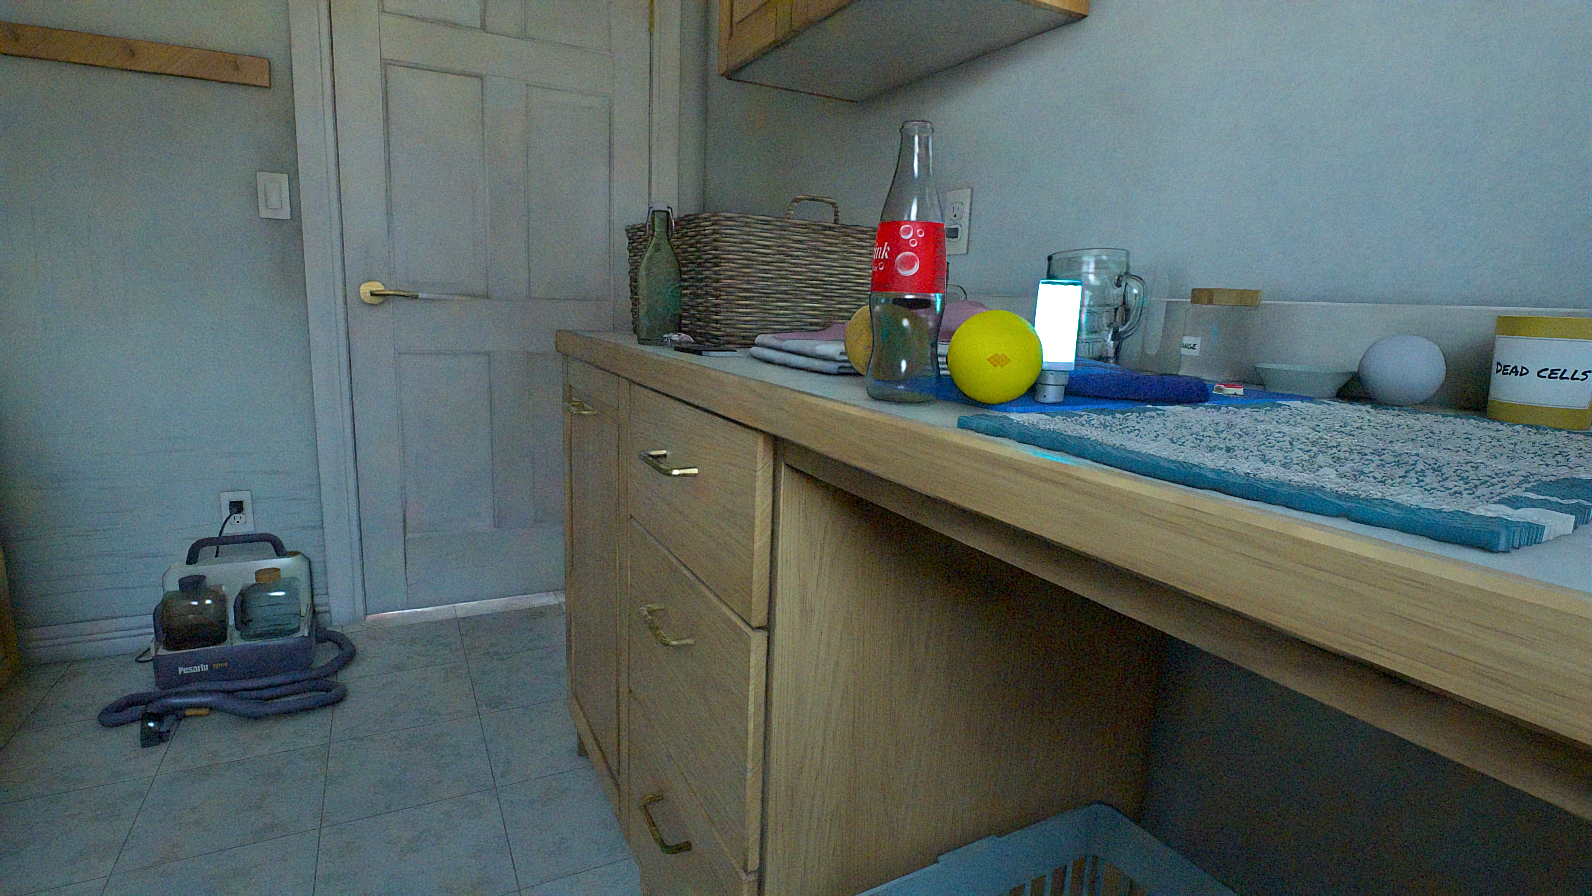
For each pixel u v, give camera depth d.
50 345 1.862
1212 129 0.988
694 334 1.351
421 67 2.119
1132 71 1.088
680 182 2.505
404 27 2.081
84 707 1.768
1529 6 0.706
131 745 1.634
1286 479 0.351
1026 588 0.916
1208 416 0.564
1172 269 1.049
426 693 1.907
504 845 1.396
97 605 1.997
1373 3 0.819
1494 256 0.740
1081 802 1.042
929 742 0.889
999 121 1.326
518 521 2.463
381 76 2.078
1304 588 0.286
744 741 0.794
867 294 1.302
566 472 1.534
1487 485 0.363
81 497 1.943
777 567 0.754
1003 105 1.315
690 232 1.219
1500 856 0.756
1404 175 0.803
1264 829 0.971
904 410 0.570
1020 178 1.289
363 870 1.319
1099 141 1.144
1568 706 0.221
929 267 0.581
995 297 1.328
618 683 1.268
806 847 0.832
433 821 1.450
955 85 1.421
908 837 0.901
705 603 0.875
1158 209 1.063
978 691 0.911
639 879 1.330
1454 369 0.757
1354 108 0.841
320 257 2.077
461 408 2.327
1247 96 0.946
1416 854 0.822
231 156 1.959
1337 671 0.306
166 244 1.931
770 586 0.777
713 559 0.846
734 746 0.819
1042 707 0.969
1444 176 0.772
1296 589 0.289
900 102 1.572
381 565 2.299
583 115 2.335
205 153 1.934
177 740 1.661
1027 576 0.913
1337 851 0.894
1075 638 0.974
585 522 1.412
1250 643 0.337
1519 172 0.720
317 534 2.206
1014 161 1.300
